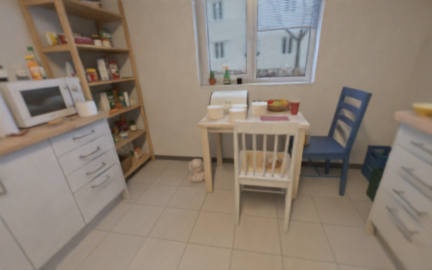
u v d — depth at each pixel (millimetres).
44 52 1517
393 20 1615
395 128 1916
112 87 2326
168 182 2133
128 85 2325
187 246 1369
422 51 1626
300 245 1328
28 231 1053
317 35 1820
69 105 1400
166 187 2047
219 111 1712
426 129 859
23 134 1021
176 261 1268
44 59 1533
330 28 1720
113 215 1698
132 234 1493
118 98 2166
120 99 2157
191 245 1374
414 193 962
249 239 1395
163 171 2362
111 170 1645
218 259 1265
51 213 1169
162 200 1852
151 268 1233
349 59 1784
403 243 1023
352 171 2142
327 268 1174
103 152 1553
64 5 1513
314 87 1936
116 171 1705
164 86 2241
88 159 1416
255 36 1962
